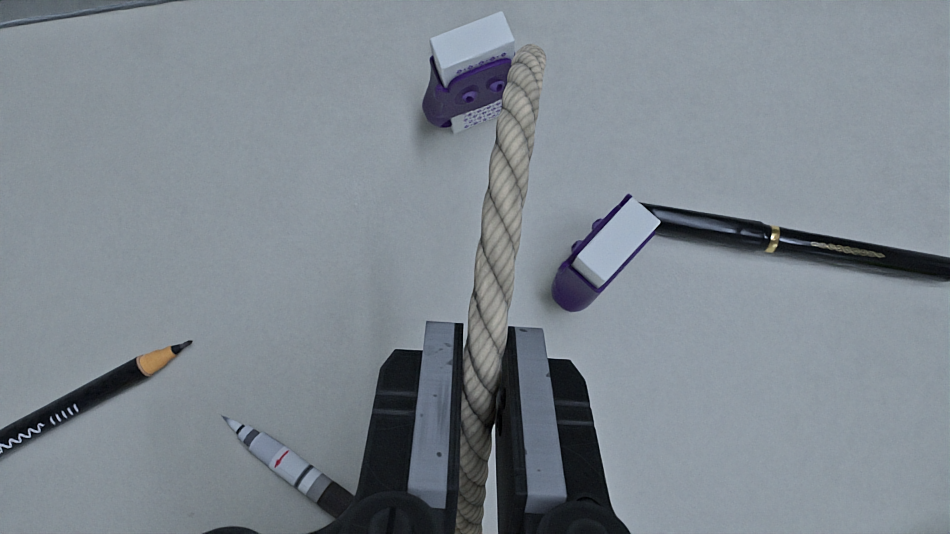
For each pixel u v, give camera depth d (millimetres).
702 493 250
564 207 272
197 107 289
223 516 260
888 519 245
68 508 264
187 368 270
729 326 260
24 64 297
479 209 274
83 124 291
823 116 272
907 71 273
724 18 281
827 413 253
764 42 279
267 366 268
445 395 92
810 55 276
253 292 274
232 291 274
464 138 279
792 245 252
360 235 275
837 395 253
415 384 100
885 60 274
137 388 270
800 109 273
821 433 251
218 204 281
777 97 274
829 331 257
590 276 215
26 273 281
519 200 100
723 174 270
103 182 286
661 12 283
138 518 261
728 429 254
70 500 264
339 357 267
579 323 264
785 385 255
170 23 297
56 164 289
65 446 268
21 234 284
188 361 271
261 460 253
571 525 73
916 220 263
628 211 209
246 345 270
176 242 279
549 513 76
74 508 263
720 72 277
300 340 269
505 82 244
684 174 271
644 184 271
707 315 261
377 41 289
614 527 75
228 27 295
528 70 115
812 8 280
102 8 300
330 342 268
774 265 263
